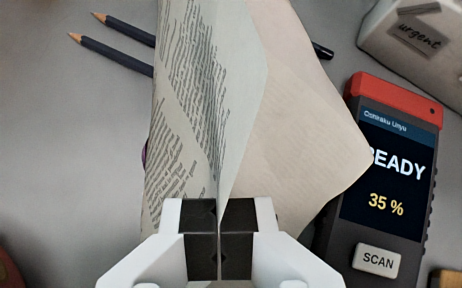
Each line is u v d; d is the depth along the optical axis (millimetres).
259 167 210
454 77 227
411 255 195
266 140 210
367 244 196
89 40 238
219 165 93
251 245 89
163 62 144
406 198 206
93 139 225
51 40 245
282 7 223
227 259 91
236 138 74
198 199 100
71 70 238
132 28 244
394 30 228
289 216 213
